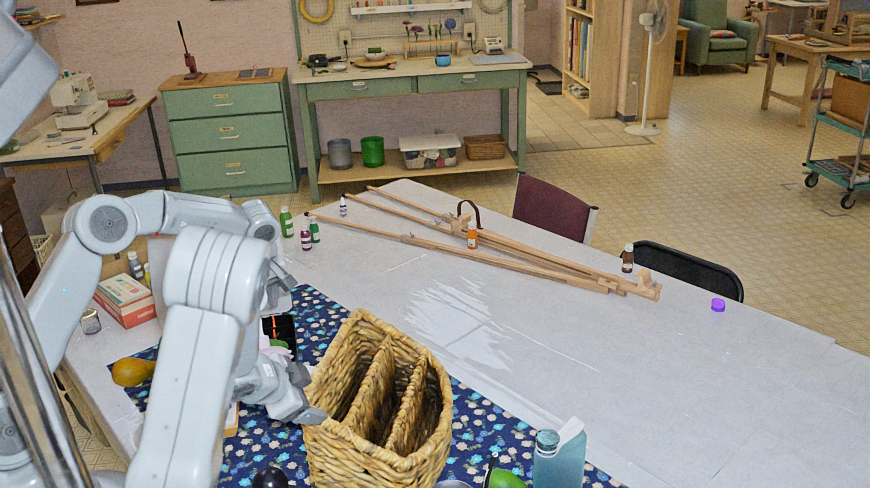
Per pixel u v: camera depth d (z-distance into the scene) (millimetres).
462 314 1918
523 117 4586
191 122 4547
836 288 3366
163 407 644
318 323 1901
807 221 4112
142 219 1036
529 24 8279
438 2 4770
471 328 1851
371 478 1222
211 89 4468
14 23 604
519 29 4955
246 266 645
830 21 5830
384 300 2007
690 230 4060
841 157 4513
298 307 1985
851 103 4139
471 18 4848
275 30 4747
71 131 3957
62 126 3954
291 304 1837
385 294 2039
